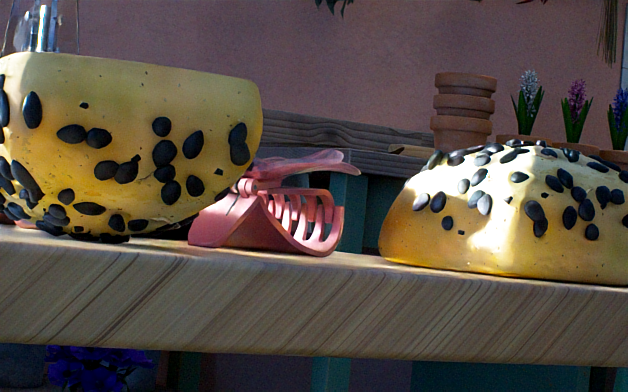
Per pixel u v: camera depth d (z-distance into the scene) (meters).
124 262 0.384
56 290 0.373
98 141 0.423
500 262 0.519
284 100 2.923
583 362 0.477
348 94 3.007
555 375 2.701
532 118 3.114
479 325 0.451
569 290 0.472
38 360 2.426
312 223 2.901
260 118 0.452
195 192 0.445
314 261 0.487
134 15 2.735
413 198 0.563
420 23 3.104
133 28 2.734
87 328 0.378
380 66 3.050
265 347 0.409
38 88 0.416
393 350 0.433
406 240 0.560
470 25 3.180
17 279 0.367
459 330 0.447
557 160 0.544
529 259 0.517
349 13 3.003
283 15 2.915
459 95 2.769
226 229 0.541
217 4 2.832
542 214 0.518
